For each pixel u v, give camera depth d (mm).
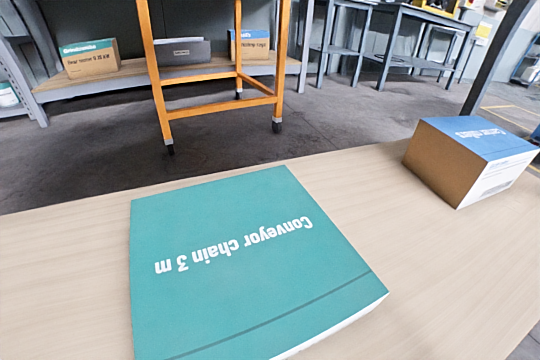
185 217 343
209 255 294
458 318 277
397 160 618
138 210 347
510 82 4240
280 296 255
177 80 1302
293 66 1637
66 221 384
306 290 262
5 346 219
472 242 390
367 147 666
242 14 1827
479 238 398
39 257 317
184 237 314
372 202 476
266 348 209
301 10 1867
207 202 372
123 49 1641
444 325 271
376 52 2546
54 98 1148
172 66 1397
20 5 1206
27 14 1241
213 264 283
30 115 1263
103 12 1425
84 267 316
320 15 2060
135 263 274
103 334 245
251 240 317
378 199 484
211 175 523
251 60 1595
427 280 330
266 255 299
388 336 265
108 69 1291
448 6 1795
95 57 1215
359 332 271
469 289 312
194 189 395
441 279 330
